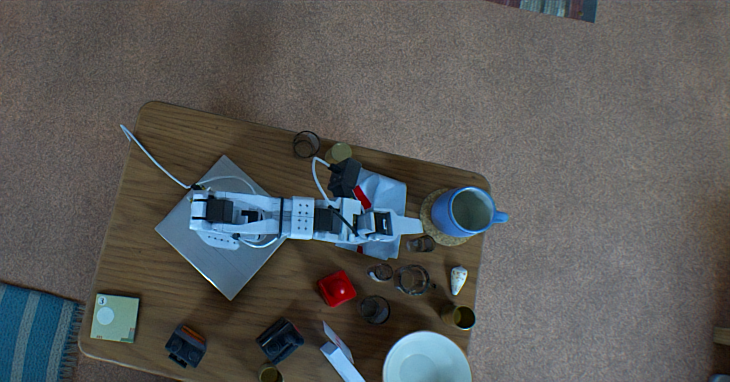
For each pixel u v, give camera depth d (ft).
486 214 3.360
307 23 5.640
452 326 3.364
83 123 5.425
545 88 5.530
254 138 3.665
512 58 5.587
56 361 4.974
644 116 5.484
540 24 5.658
